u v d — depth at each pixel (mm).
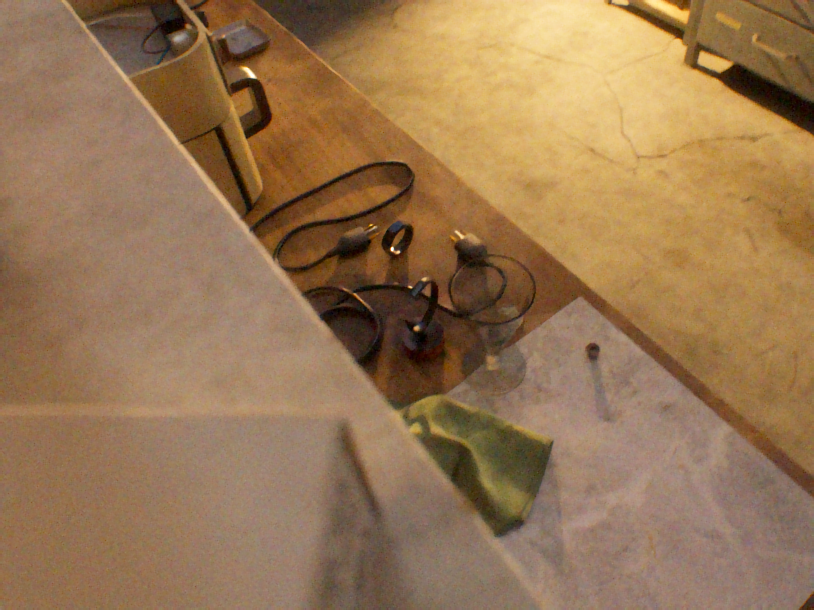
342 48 2812
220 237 241
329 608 126
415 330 775
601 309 841
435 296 777
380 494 179
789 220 2095
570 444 725
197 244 239
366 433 190
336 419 137
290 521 124
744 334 1831
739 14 2322
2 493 129
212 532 123
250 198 939
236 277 229
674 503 680
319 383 201
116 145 277
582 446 723
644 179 2237
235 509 125
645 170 2265
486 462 712
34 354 211
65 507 127
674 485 692
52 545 122
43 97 301
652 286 1948
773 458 709
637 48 2735
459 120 2474
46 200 257
